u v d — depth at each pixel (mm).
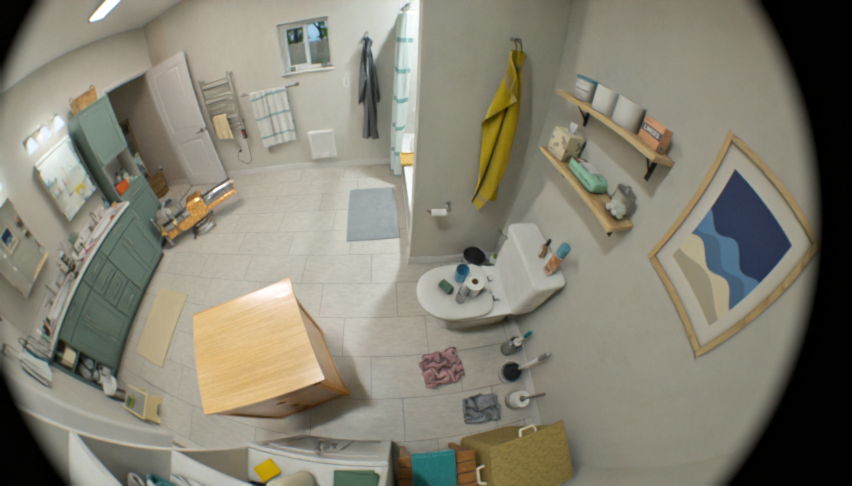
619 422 439
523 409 1122
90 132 816
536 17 724
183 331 1398
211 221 2291
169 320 1431
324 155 2940
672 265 409
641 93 468
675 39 230
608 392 572
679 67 266
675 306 375
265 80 2202
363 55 2078
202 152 2564
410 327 1625
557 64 885
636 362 484
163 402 893
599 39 571
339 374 1288
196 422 888
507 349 1369
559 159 900
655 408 306
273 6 1599
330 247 2156
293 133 2652
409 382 1334
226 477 213
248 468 433
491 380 1308
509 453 585
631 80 495
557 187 1100
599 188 706
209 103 2153
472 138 1225
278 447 589
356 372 1377
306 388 731
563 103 942
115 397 640
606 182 699
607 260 745
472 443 835
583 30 637
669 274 418
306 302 1746
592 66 673
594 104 621
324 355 1199
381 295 1816
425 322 1652
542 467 499
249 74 2107
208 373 663
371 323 1645
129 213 1390
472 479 600
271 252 2093
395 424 1126
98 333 767
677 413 203
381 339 1557
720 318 181
